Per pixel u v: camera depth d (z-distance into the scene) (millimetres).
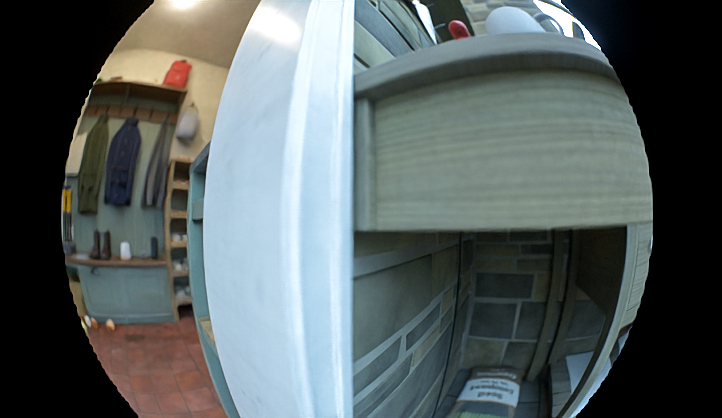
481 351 815
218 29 1140
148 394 334
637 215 53
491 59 121
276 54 173
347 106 184
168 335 907
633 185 56
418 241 376
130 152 1012
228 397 475
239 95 221
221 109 268
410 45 430
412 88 183
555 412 226
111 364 279
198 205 434
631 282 136
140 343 668
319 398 150
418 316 386
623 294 153
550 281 636
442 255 489
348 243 181
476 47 123
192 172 494
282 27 179
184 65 1236
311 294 155
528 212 125
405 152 187
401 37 398
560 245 606
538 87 112
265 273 152
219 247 221
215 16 968
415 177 181
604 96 65
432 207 171
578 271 522
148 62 972
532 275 724
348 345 176
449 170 163
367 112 200
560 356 521
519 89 123
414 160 182
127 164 1005
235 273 189
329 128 175
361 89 192
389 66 173
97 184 751
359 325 226
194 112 1550
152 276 1027
